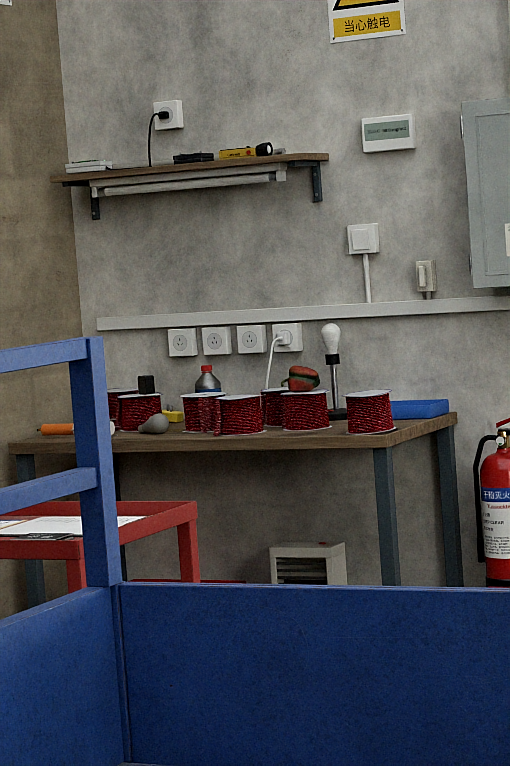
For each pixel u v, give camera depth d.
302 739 2.737
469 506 5.588
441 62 5.486
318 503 5.802
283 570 5.599
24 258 5.819
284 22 5.689
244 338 5.816
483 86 5.439
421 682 2.646
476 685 2.610
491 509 5.383
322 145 5.676
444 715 2.636
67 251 6.042
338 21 5.610
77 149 6.046
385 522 5.132
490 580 5.414
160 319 5.949
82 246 6.075
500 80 5.415
